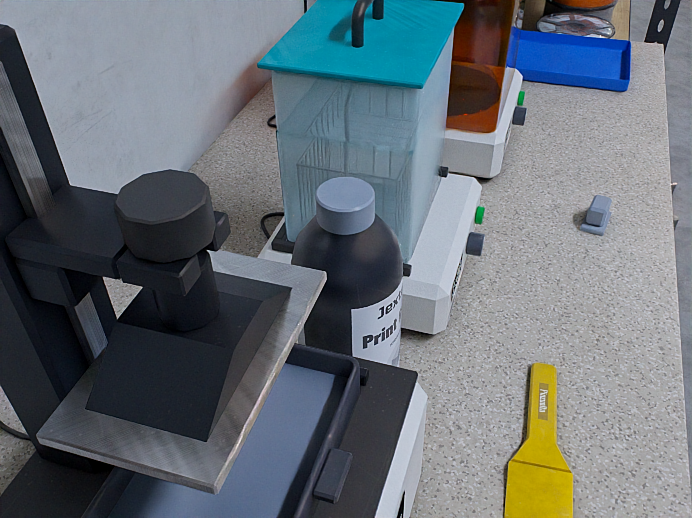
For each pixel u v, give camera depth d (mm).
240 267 374
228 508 371
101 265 279
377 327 513
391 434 419
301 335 541
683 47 3148
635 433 574
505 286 713
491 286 713
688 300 1905
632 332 661
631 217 798
